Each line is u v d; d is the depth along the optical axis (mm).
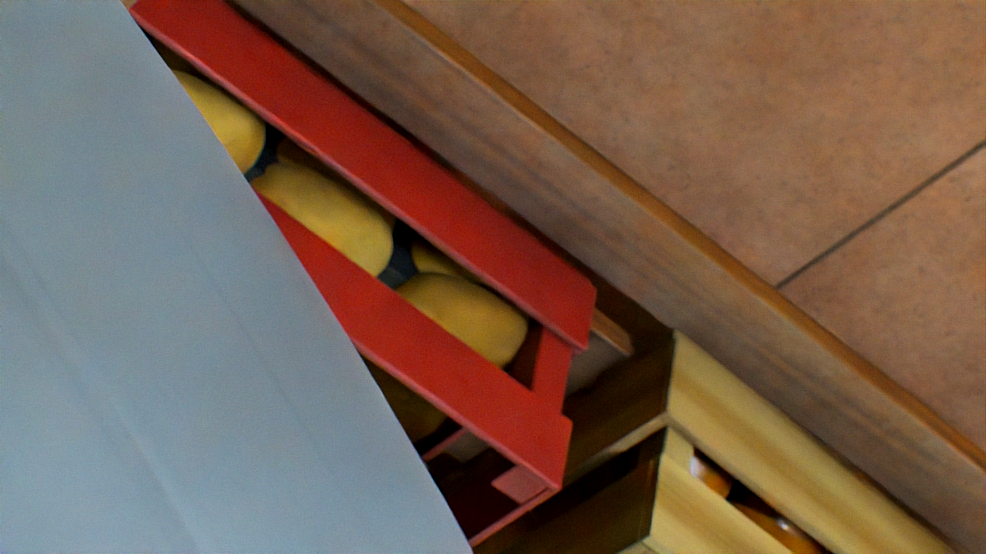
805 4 1430
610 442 1444
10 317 71
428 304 1388
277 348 79
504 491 1343
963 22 1422
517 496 1344
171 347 75
